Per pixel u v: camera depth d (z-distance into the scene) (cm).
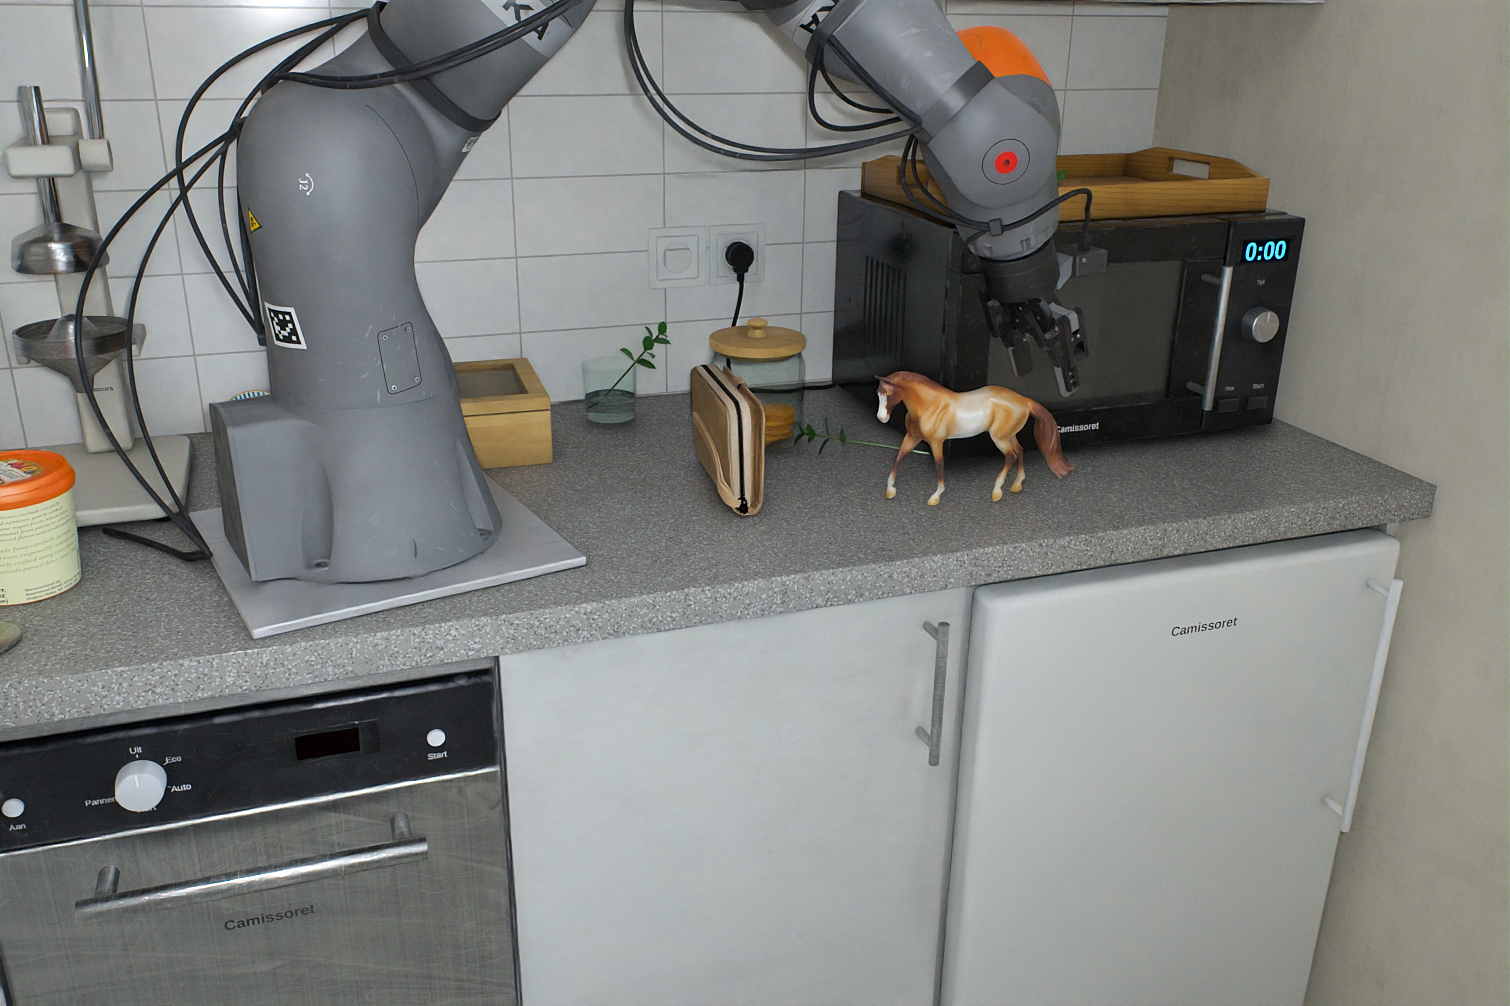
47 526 115.0
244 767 114.4
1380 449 158.0
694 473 150.1
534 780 126.9
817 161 176.0
